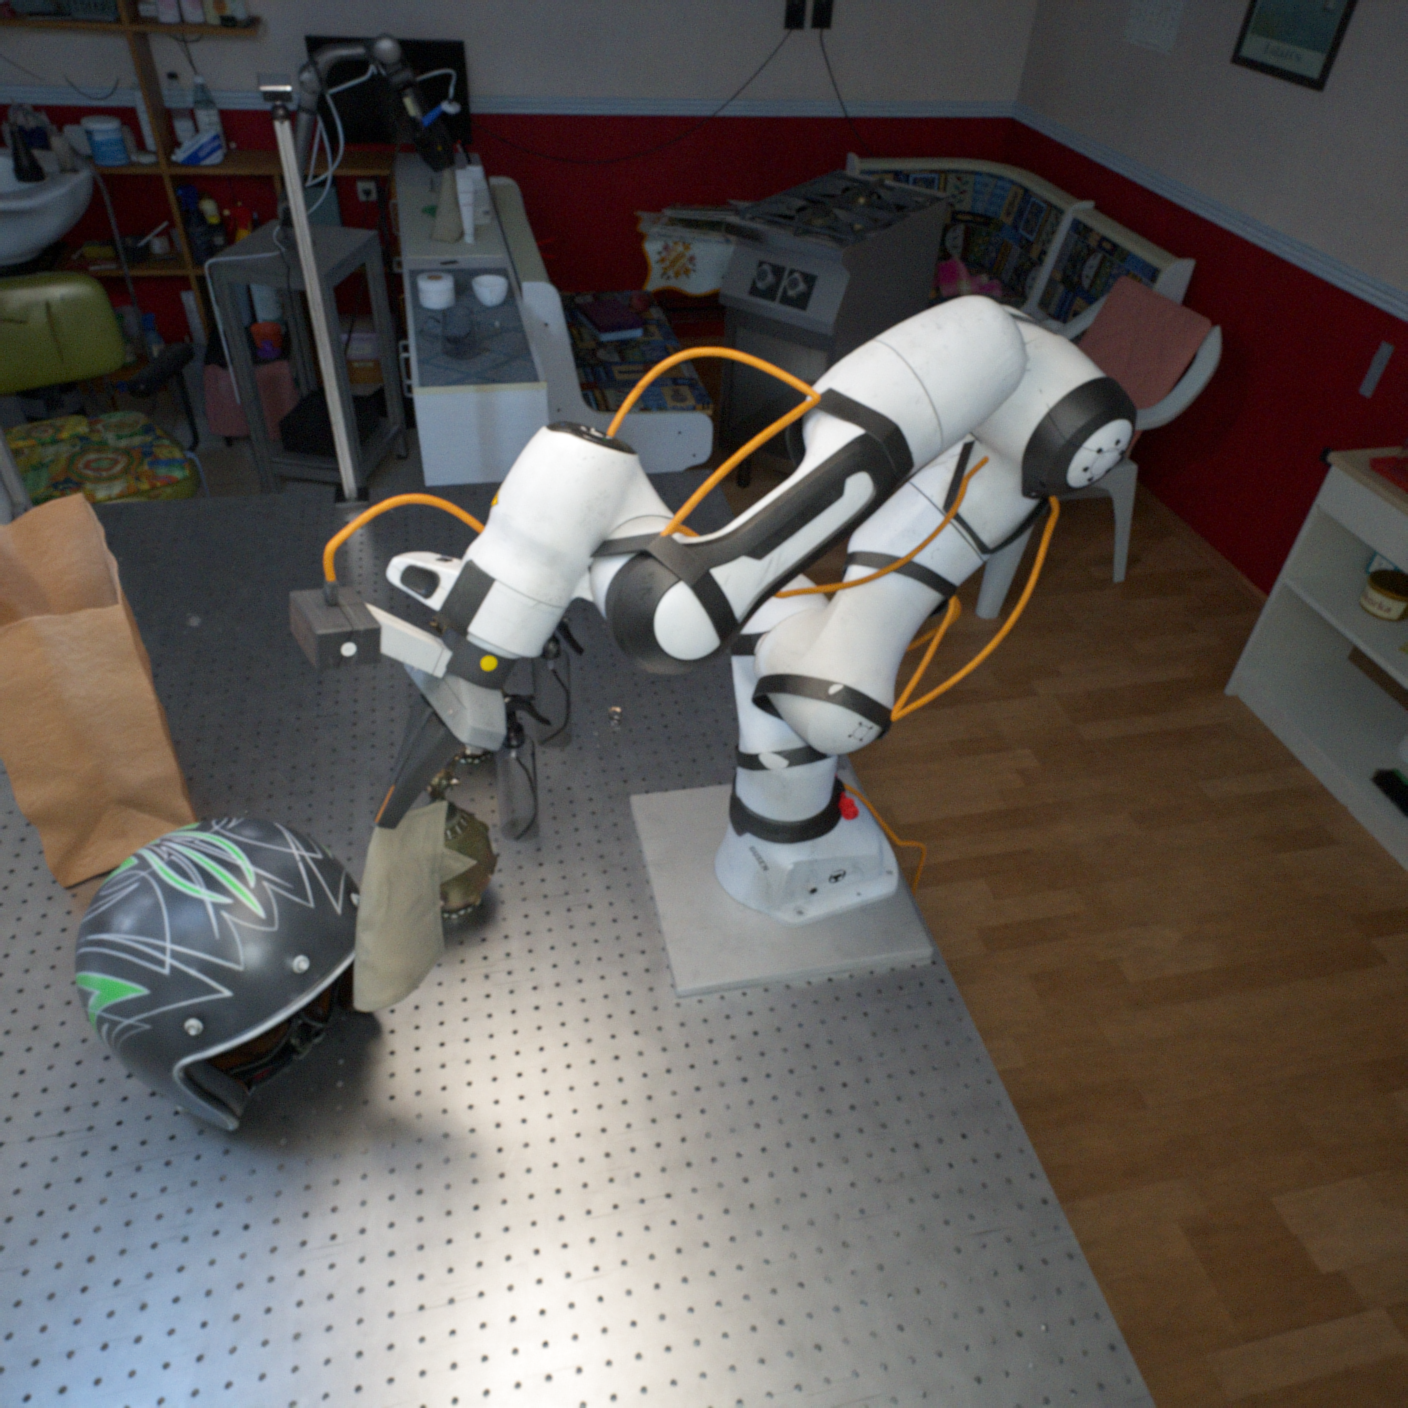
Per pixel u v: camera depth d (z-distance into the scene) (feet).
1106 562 11.644
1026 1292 3.175
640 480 2.714
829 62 13.683
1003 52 14.118
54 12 11.110
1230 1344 5.670
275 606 5.569
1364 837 8.616
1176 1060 6.946
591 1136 3.462
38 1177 3.276
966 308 2.827
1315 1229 6.163
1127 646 10.458
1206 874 8.207
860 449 2.631
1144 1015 7.195
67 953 3.887
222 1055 3.439
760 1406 2.912
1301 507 10.460
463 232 10.858
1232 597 11.241
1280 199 10.321
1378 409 9.503
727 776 4.781
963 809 8.596
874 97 14.077
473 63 12.763
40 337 9.134
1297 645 9.712
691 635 2.524
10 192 9.404
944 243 14.461
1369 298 9.431
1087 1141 6.482
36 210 9.407
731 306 10.905
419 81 12.421
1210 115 11.096
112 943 3.038
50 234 9.791
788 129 14.067
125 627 3.624
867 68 13.836
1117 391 2.951
